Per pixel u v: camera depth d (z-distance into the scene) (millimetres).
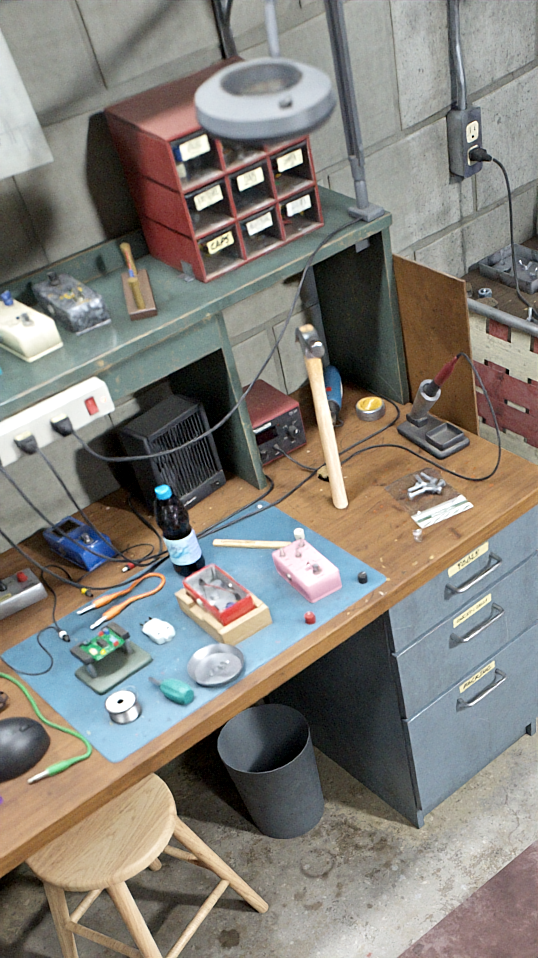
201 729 1533
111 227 1682
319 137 1860
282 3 1714
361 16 1816
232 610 1589
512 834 2276
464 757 2233
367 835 2311
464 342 1816
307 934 2156
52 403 1486
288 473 1917
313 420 2027
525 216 2322
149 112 1543
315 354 1557
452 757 2195
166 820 1808
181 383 1857
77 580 1765
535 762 2405
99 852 1778
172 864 2308
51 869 1761
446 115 2036
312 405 2063
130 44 1587
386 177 2003
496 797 2348
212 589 1666
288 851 2302
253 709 2229
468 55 2004
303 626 1634
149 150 1529
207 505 1874
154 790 1857
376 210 1727
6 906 2275
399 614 1778
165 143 1488
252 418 1877
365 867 2254
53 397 1497
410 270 1800
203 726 1532
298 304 2013
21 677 1615
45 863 1771
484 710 2181
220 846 2329
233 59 1649
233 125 1173
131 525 1855
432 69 1961
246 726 2253
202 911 2020
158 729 1515
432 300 1808
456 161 2073
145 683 1581
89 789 1454
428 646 1896
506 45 2057
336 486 1791
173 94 1579
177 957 2150
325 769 2450
